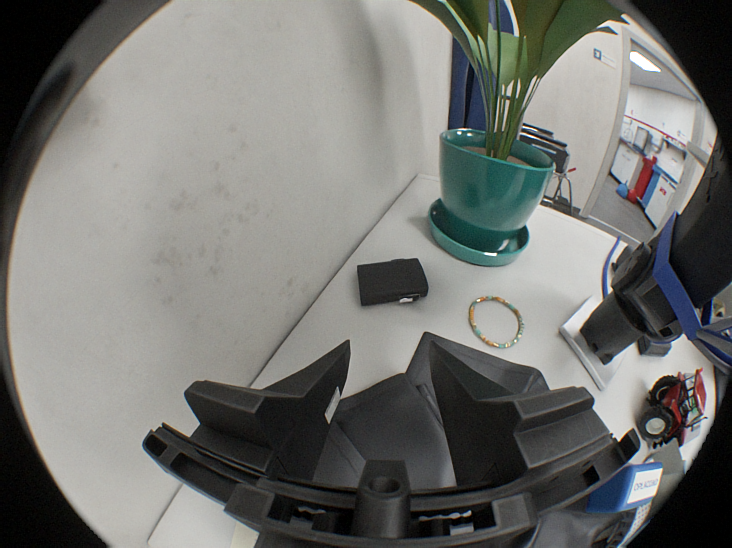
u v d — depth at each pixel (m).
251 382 0.179
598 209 1.692
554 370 0.154
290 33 0.091
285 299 0.197
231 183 0.113
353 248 0.291
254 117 0.107
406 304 0.225
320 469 0.116
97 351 0.053
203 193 0.099
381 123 0.246
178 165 0.080
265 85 0.101
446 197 0.242
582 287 0.212
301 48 0.106
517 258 0.257
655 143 1.180
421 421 0.133
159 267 0.087
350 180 0.231
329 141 0.178
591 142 1.098
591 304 0.184
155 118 0.057
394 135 0.290
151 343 0.087
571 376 0.145
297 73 0.116
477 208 0.210
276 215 0.157
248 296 0.155
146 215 0.073
